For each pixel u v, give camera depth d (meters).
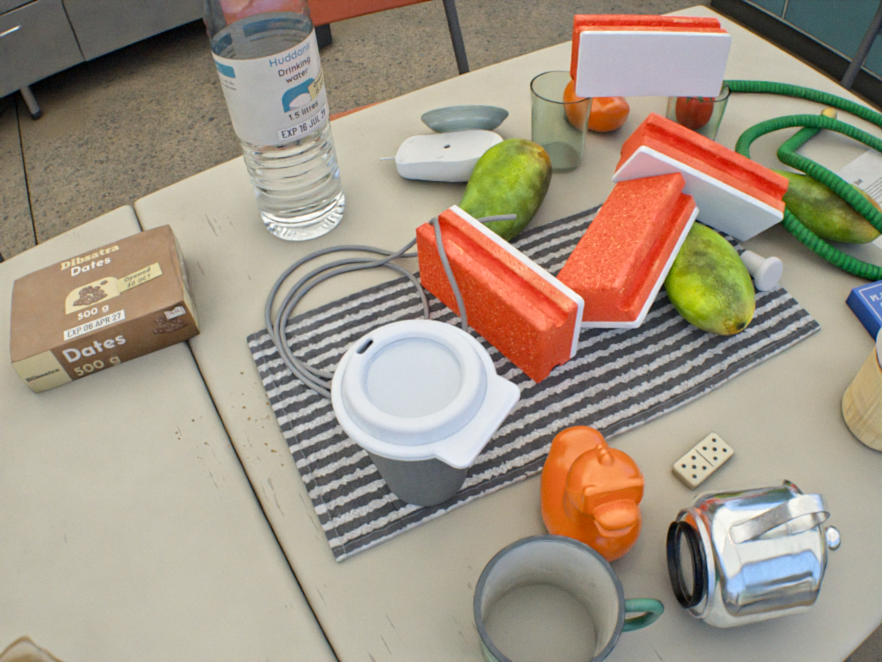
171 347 0.600
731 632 0.420
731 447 0.508
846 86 1.164
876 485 0.476
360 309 0.610
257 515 0.496
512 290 0.519
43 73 2.176
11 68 2.094
